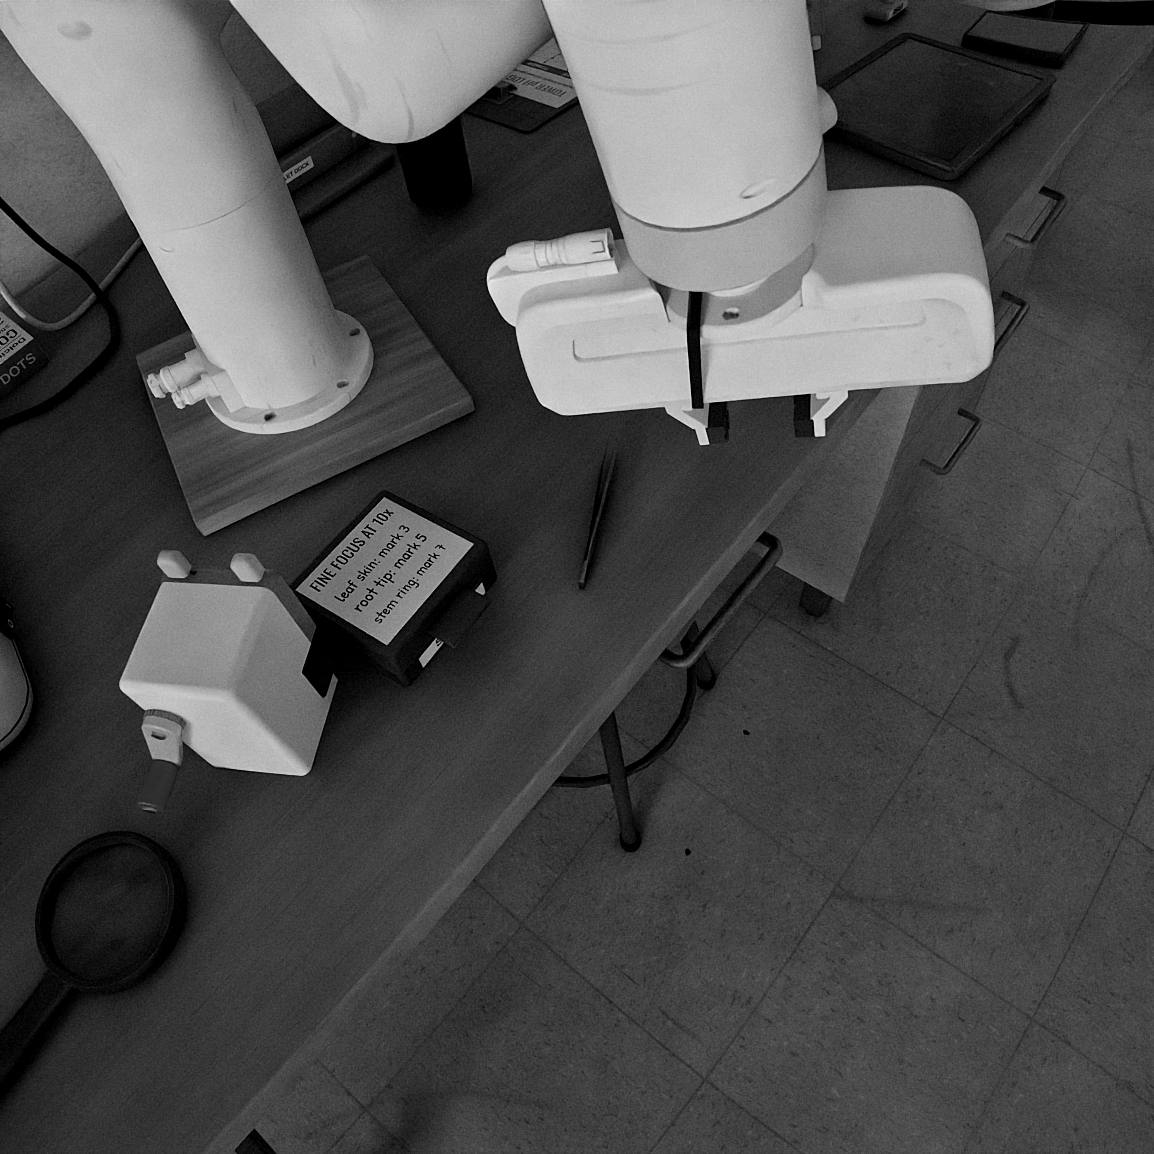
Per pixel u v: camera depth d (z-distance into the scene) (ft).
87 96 1.242
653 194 0.847
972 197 2.237
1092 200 6.216
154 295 2.316
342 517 1.791
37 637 1.690
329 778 1.462
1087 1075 3.076
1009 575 4.397
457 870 1.355
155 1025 1.248
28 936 1.339
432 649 1.552
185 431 1.915
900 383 1.145
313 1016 1.246
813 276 0.987
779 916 3.573
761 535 1.920
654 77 0.716
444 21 0.749
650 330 1.123
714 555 1.648
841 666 4.197
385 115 0.811
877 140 2.341
